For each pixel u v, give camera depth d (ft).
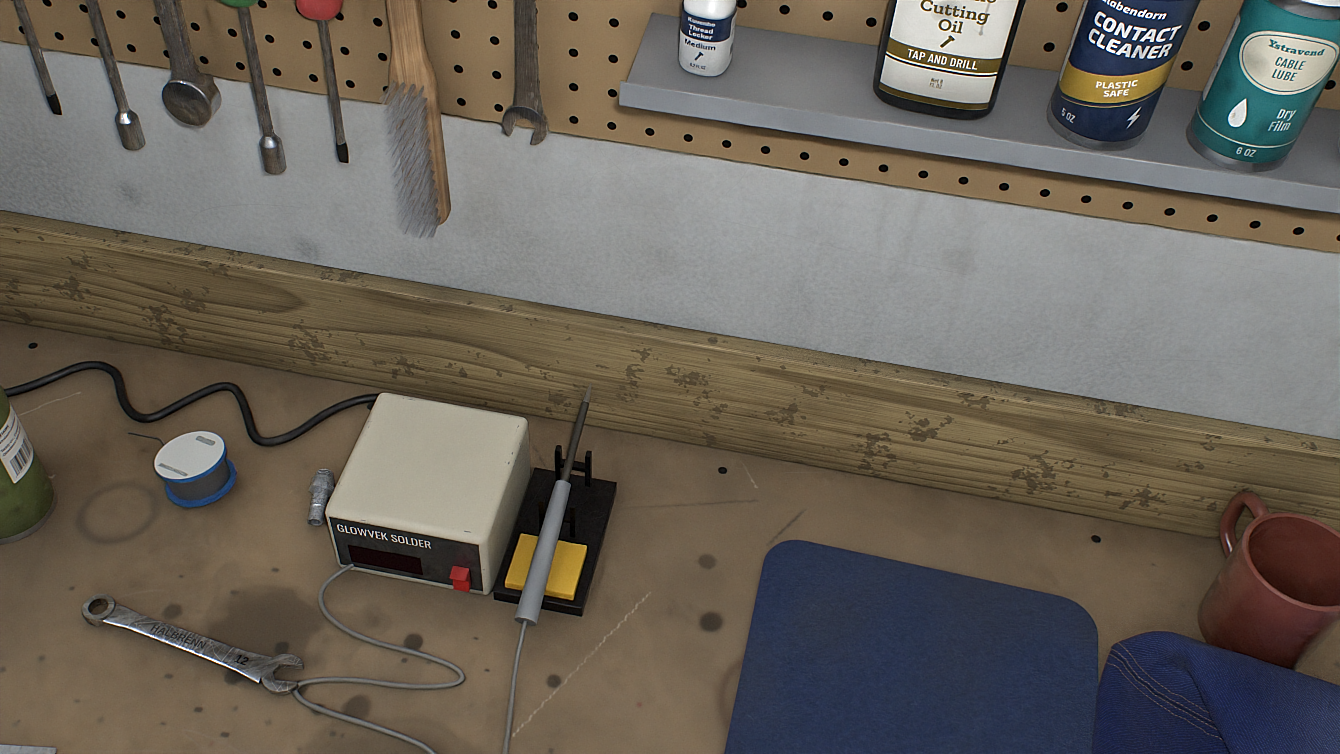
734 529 3.266
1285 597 2.830
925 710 2.934
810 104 2.307
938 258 2.892
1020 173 2.597
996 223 2.789
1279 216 2.555
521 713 2.894
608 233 3.032
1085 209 2.631
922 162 2.623
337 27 2.663
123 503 3.236
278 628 3.013
